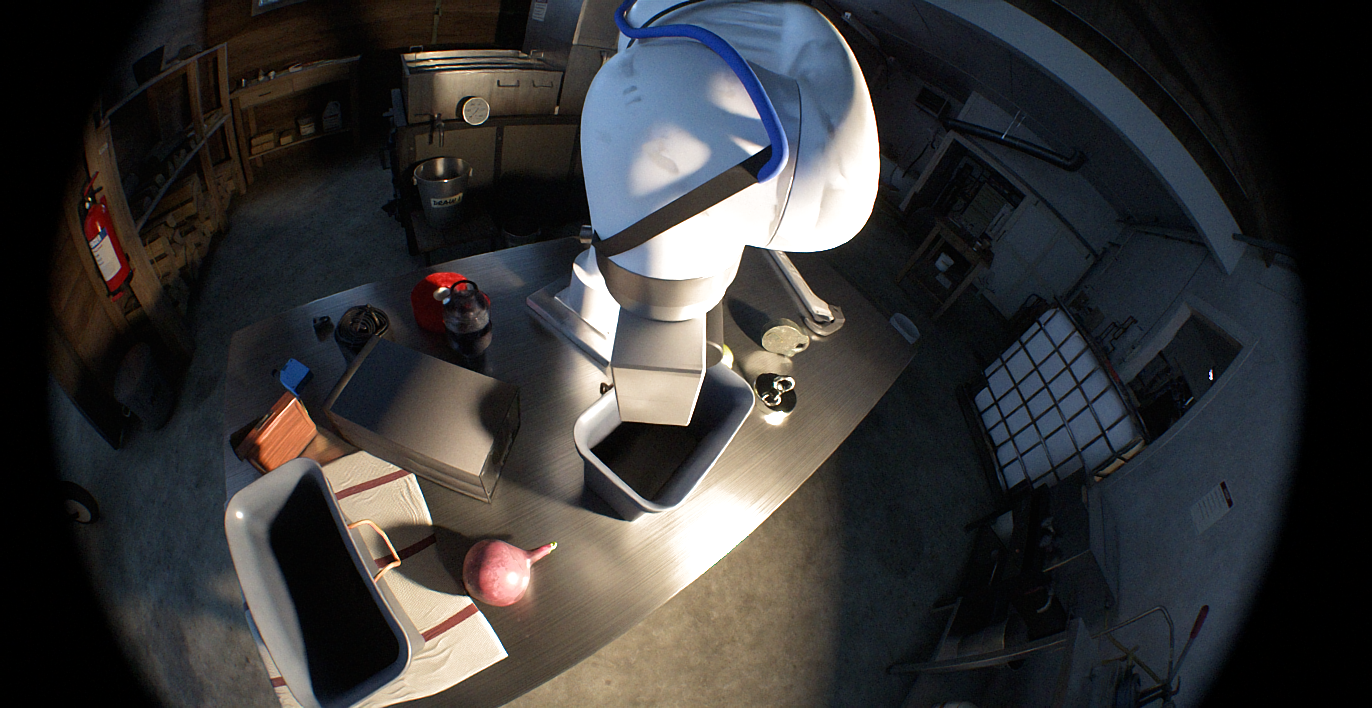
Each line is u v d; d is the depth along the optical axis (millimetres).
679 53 98
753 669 979
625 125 102
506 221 1826
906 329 2529
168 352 644
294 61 1324
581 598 353
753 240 141
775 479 540
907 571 1389
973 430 2333
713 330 218
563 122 1680
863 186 115
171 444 524
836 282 1051
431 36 2141
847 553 1387
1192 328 1538
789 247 142
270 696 305
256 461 224
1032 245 4195
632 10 142
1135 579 548
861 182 113
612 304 572
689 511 466
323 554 254
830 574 1301
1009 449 1911
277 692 116
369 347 359
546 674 283
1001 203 5154
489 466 358
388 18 1728
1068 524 896
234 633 357
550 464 448
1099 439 1229
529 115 1574
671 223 129
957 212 6107
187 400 668
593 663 877
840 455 1749
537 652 296
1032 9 1064
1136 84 685
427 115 1230
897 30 3662
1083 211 3301
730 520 474
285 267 1311
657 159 109
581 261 584
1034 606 854
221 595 404
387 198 1931
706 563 424
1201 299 767
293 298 1238
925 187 5526
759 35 134
